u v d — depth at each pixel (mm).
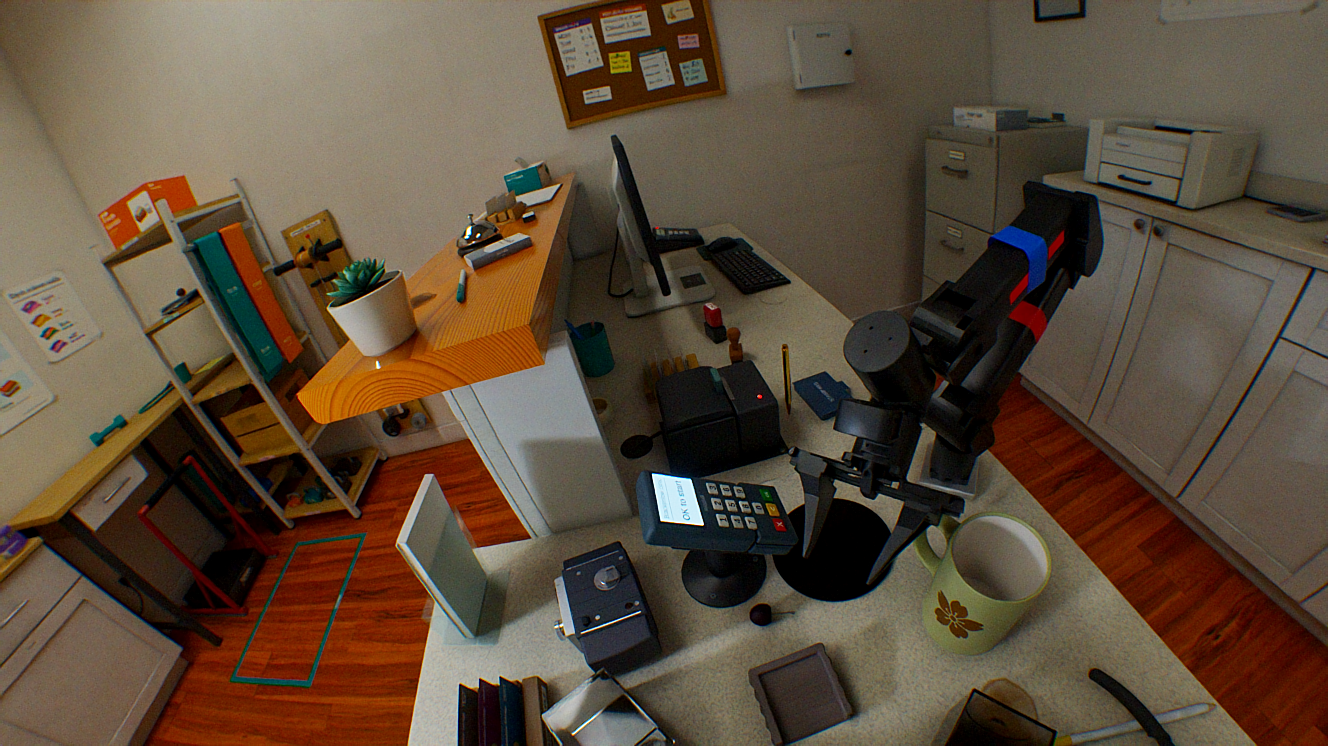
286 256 1538
